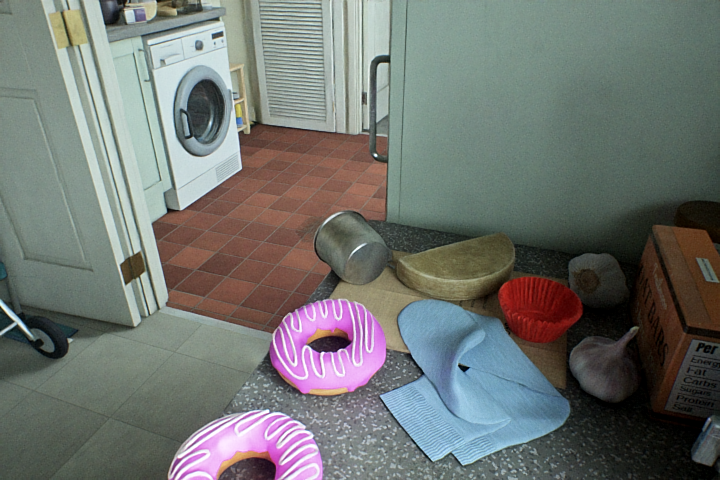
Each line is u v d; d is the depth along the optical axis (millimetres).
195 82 2592
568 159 588
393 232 688
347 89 3628
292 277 2221
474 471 383
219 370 1753
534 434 409
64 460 1460
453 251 582
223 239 2501
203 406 1621
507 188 629
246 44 3737
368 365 439
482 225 664
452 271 553
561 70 547
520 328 489
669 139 542
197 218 2687
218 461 362
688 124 529
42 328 1723
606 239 616
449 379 435
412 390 447
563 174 598
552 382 453
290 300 2083
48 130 1603
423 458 393
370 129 686
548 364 472
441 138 629
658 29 500
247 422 380
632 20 504
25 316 1978
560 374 461
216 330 1930
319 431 415
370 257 557
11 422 1576
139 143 2395
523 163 608
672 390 402
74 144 1588
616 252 619
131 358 1807
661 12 493
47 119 1569
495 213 650
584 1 511
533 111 576
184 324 1961
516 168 614
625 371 422
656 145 549
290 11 3481
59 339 1731
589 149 575
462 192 652
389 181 683
